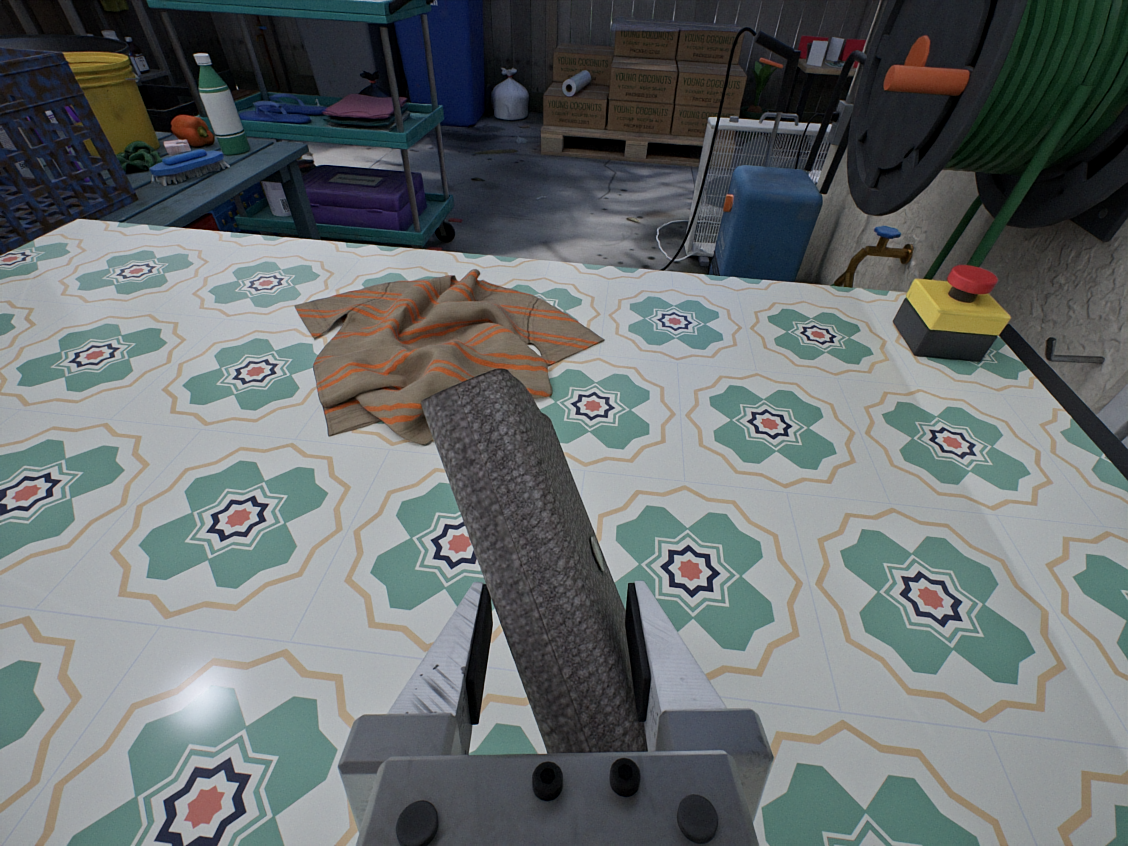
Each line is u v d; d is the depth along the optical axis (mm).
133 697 272
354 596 319
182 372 469
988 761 268
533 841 76
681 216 2693
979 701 289
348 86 3619
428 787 83
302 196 1533
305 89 4223
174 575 324
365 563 336
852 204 1604
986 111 651
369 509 367
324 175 2052
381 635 302
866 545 363
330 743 261
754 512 380
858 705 285
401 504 371
